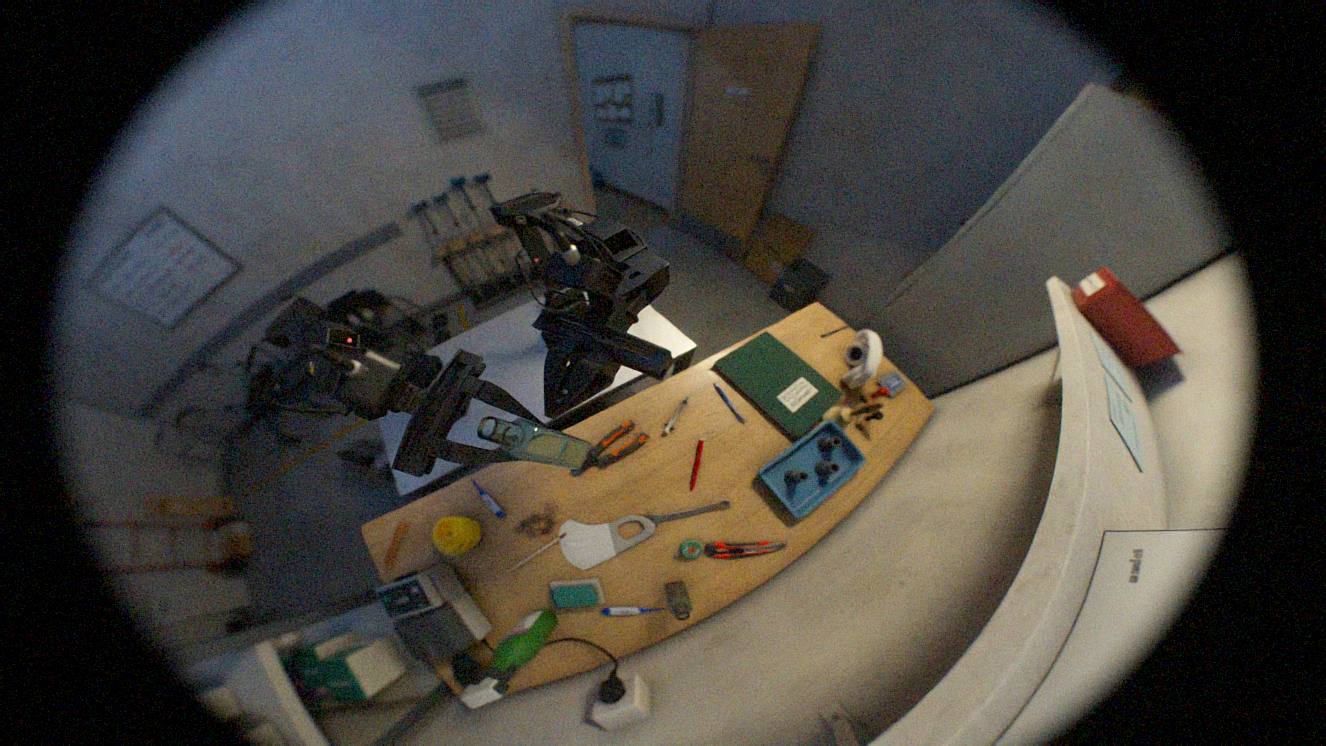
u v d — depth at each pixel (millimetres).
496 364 685
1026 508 157
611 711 156
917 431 569
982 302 428
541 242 466
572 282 165
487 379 660
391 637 293
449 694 236
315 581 745
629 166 2641
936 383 659
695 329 1848
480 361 240
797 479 477
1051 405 231
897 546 288
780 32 534
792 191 1486
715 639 296
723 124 1305
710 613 369
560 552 437
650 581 410
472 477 510
